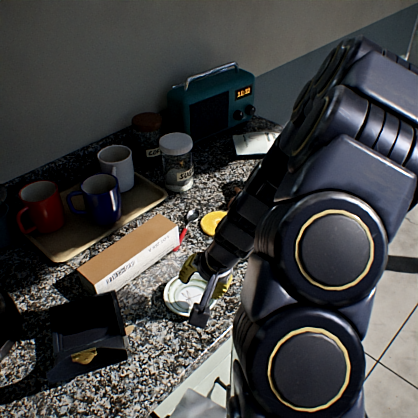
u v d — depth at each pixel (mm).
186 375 660
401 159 203
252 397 201
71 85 909
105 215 876
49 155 948
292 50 1472
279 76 1486
